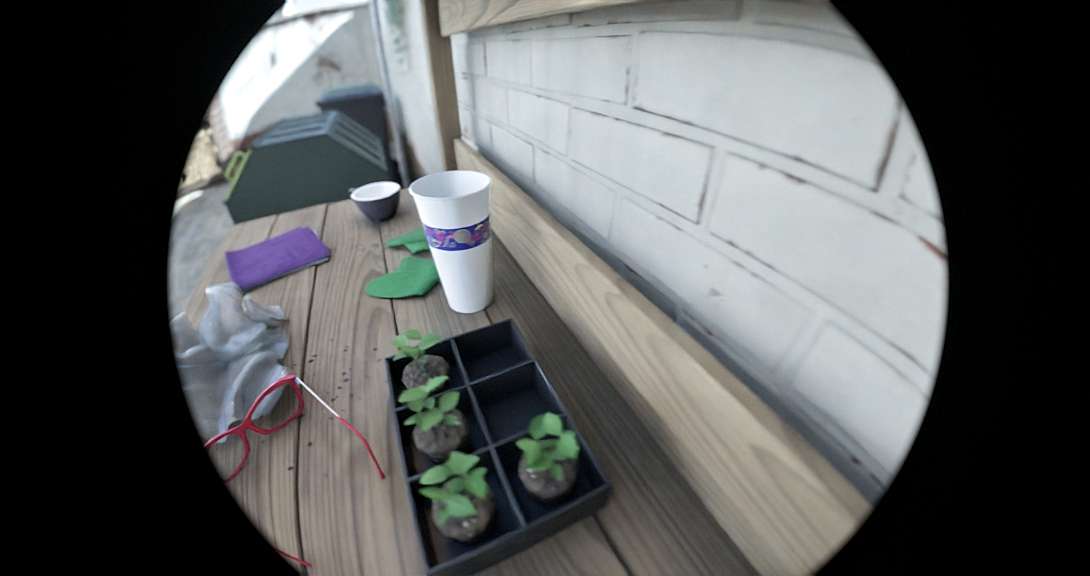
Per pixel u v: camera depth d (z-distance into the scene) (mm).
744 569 216
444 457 258
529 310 456
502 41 525
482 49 614
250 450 278
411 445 295
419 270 514
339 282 505
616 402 341
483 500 222
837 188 174
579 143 403
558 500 243
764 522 199
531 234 454
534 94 478
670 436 278
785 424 190
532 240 456
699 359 233
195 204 3180
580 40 345
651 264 343
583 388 355
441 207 347
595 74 341
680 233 296
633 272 377
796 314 217
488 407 330
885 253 157
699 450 247
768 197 213
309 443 291
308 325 431
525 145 550
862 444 187
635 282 376
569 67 379
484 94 677
